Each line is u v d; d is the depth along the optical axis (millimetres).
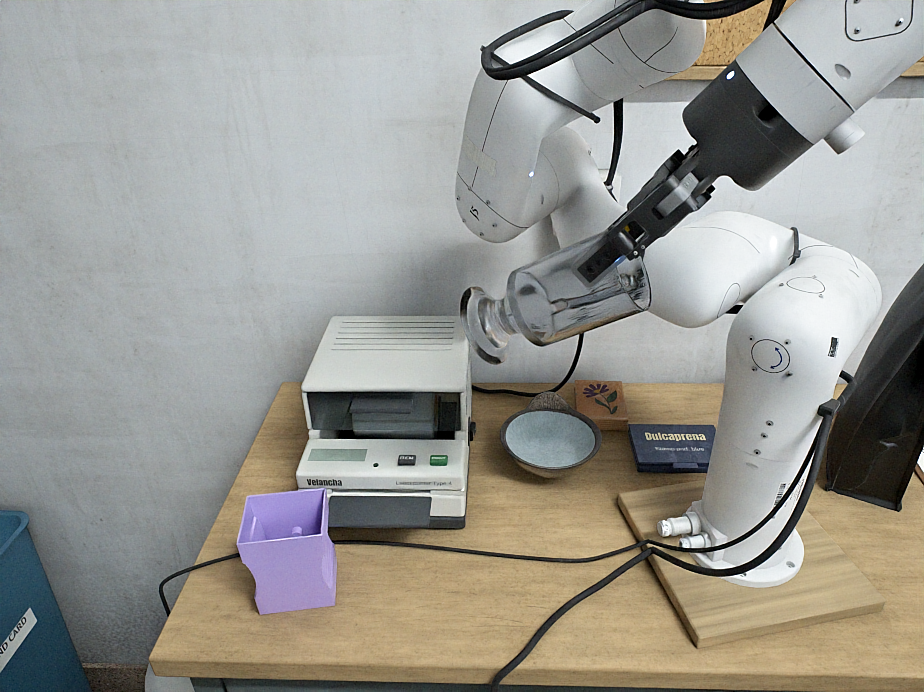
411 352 837
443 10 812
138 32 837
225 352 1071
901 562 742
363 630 683
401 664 651
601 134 878
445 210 938
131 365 1091
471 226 686
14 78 871
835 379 580
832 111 402
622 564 748
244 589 730
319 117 881
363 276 995
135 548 1308
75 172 931
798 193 907
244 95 871
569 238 706
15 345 1080
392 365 812
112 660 1494
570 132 712
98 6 824
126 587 1368
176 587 1362
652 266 645
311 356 1069
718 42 803
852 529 784
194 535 1284
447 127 881
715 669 639
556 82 569
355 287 1004
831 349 560
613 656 652
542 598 711
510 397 1025
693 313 633
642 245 443
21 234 982
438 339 863
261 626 690
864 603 677
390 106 870
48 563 1340
